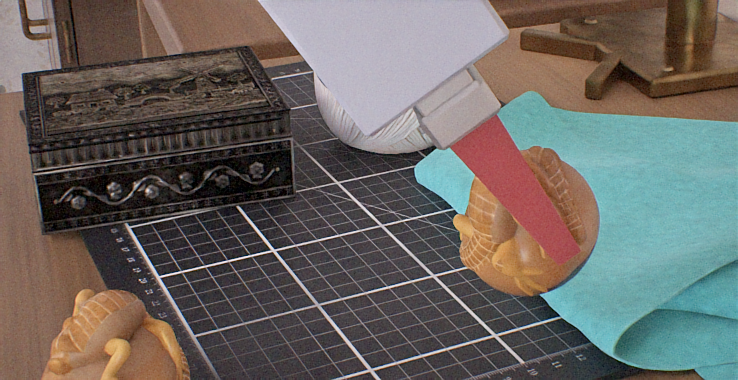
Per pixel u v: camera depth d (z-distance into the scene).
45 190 0.519
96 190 0.525
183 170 0.533
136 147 0.522
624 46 0.708
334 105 0.576
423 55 0.328
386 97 0.331
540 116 0.612
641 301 0.429
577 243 0.389
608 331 0.418
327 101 0.581
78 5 1.379
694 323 0.438
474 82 0.336
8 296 0.486
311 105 0.659
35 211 0.557
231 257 0.503
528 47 0.739
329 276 0.486
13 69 2.342
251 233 0.523
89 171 0.521
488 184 0.357
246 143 0.536
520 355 0.430
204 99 0.548
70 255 0.517
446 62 0.329
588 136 0.610
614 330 0.417
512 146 0.352
